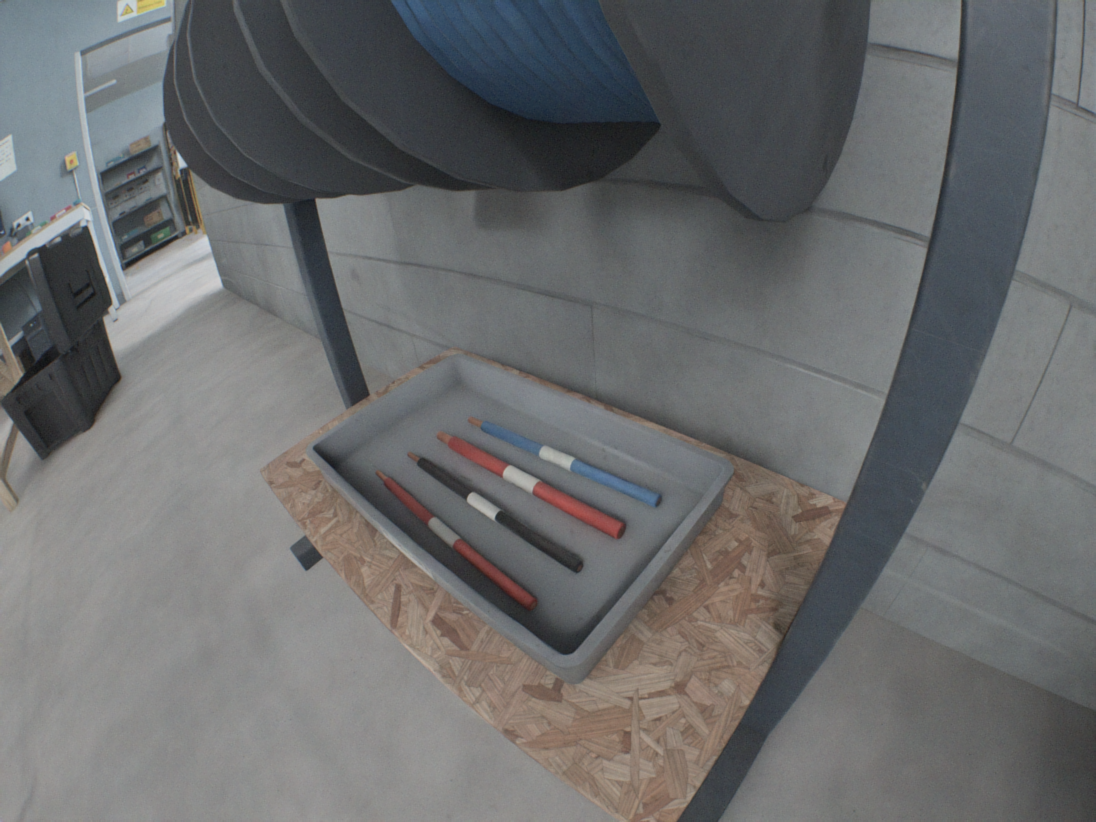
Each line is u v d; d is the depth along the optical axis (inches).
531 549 14.11
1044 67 2.61
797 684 11.59
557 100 5.44
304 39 3.18
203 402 34.56
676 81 2.88
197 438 30.13
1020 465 11.94
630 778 9.23
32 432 25.99
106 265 73.92
